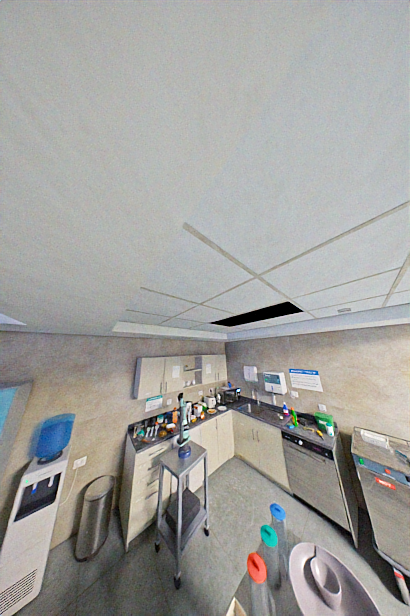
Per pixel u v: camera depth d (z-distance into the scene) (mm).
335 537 1446
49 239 347
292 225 482
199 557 1328
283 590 673
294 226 486
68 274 498
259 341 3144
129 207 275
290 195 389
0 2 114
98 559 1330
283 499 1827
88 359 1935
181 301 1168
